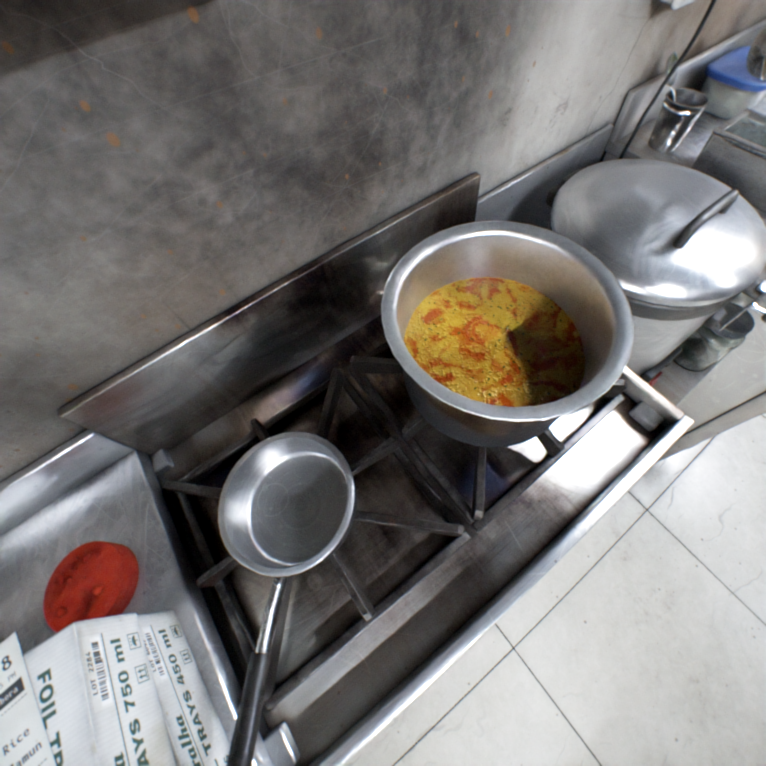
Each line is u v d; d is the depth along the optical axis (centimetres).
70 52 21.5
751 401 74.5
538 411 30.5
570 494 44.9
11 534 42.7
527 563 41.5
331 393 48.1
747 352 70.0
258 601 41.5
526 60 43.9
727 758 83.1
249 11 25.4
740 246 45.5
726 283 44.0
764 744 83.7
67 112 23.2
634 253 46.2
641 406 48.4
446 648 35.7
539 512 44.1
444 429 41.9
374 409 52.5
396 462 48.5
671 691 90.3
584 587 103.6
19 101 21.6
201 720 30.9
